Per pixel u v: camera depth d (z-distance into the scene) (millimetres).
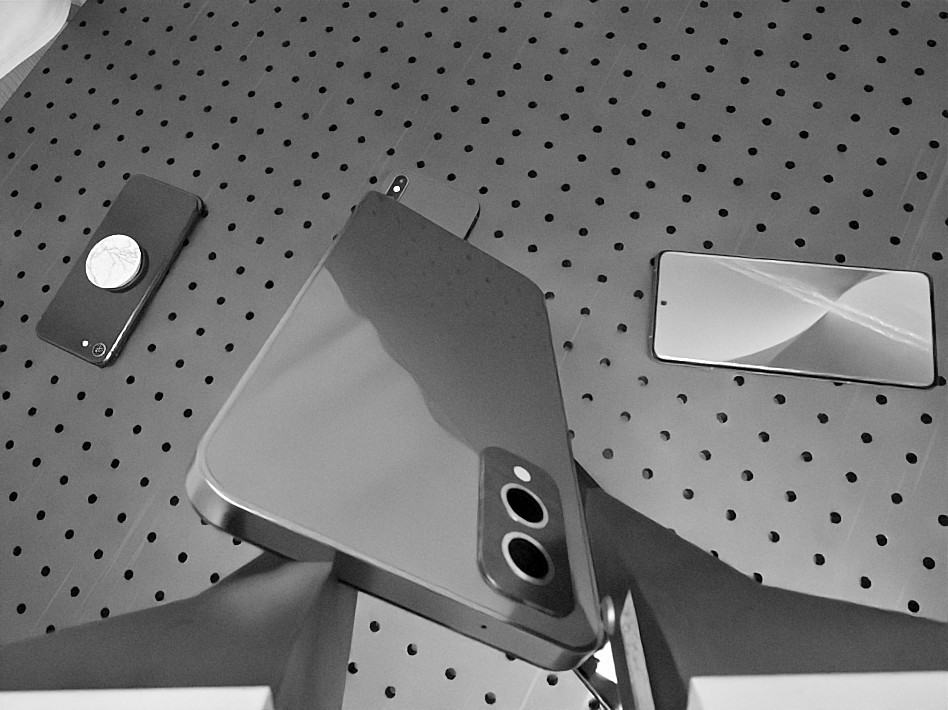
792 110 440
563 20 484
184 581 397
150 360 443
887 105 433
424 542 109
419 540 109
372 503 110
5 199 497
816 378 381
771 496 371
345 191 463
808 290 394
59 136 509
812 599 85
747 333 390
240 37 516
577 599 119
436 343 169
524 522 126
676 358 390
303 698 81
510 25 488
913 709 65
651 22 474
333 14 512
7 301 470
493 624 105
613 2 483
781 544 364
